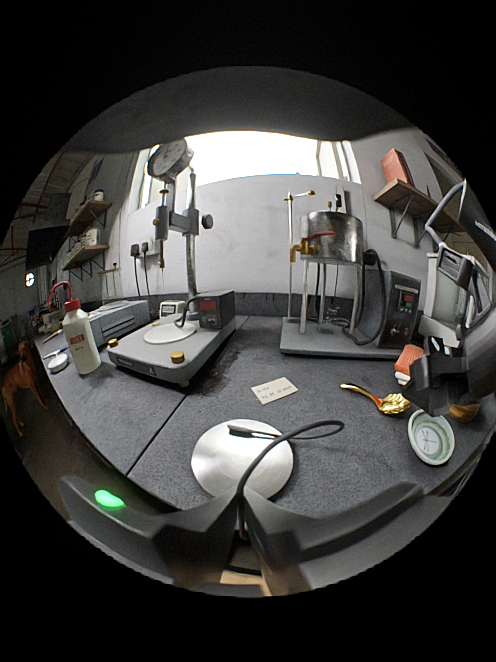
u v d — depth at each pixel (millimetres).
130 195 551
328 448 134
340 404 194
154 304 715
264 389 236
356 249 263
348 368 276
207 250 603
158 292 722
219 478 103
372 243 448
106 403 173
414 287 231
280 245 542
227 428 160
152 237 583
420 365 52
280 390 232
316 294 536
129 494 412
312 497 85
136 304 475
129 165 450
